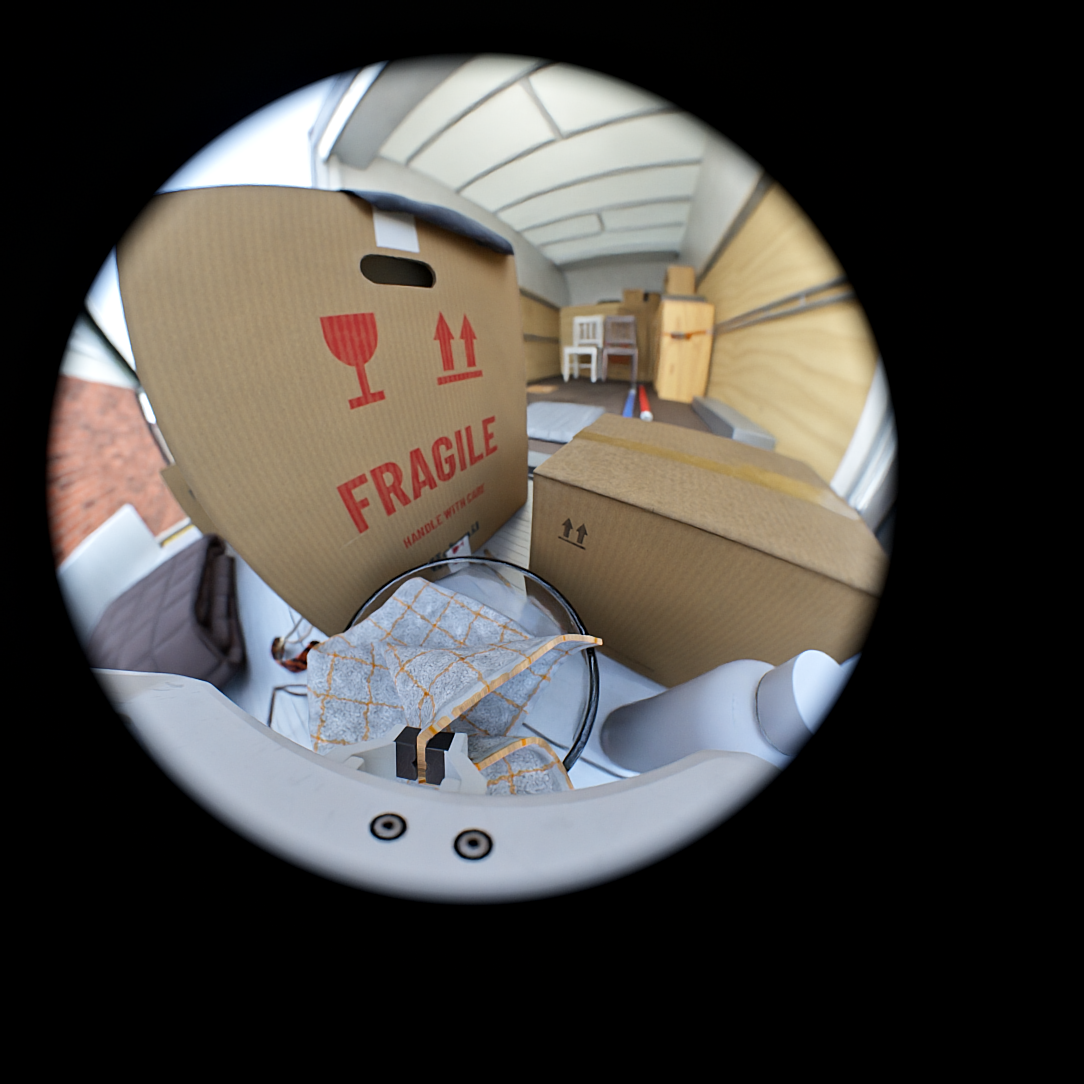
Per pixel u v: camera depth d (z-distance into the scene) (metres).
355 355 0.159
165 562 0.232
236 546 0.119
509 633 0.148
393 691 0.110
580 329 2.567
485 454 0.331
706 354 1.063
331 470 0.173
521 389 0.361
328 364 0.145
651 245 1.637
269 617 0.273
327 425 0.160
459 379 0.255
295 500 0.153
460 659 0.098
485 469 0.341
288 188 0.059
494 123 0.431
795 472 0.097
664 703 0.076
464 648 0.117
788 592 0.050
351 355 0.157
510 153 0.686
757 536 0.069
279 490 0.141
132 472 0.908
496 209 1.410
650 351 2.337
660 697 0.087
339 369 0.154
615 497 0.128
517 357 0.329
